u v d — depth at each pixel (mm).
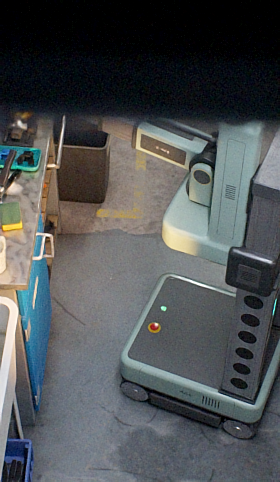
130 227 4097
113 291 3845
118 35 197
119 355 3627
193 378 3254
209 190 2680
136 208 4177
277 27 200
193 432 3401
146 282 3881
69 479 3264
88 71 190
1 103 235
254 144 2321
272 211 2474
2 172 2916
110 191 4248
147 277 3899
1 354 2898
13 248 2817
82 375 3561
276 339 3376
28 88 233
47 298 3486
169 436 3387
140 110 235
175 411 3411
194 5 205
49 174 3606
